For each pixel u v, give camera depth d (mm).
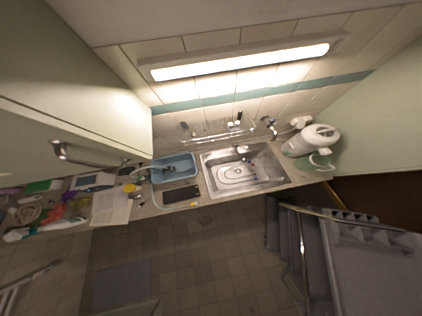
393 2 279
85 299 1182
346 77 492
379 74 475
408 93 425
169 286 1197
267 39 298
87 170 321
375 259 551
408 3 284
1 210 830
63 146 177
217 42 284
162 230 1437
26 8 158
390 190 1522
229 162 1200
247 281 1185
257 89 460
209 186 839
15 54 133
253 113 621
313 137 620
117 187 872
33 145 174
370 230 602
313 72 431
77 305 1148
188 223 1459
